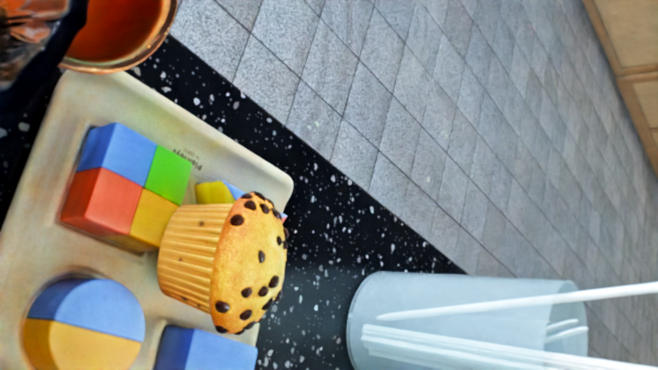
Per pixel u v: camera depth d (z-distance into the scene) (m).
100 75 0.310
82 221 0.287
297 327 0.444
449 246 2.277
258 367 0.412
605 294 0.421
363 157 1.862
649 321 5.042
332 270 0.477
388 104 1.979
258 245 0.296
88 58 0.217
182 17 1.342
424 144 2.153
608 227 4.061
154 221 0.309
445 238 2.254
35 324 0.268
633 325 4.571
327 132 1.730
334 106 1.758
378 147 1.927
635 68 4.185
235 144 0.375
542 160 3.084
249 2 1.504
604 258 3.958
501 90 2.701
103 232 0.299
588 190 3.709
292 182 0.417
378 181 1.922
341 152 1.777
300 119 1.641
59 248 0.293
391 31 2.007
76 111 0.308
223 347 0.335
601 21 3.865
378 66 1.940
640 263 4.806
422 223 2.126
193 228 0.300
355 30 1.849
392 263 0.544
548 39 3.217
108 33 0.256
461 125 2.382
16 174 0.290
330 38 1.752
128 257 0.322
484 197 2.529
